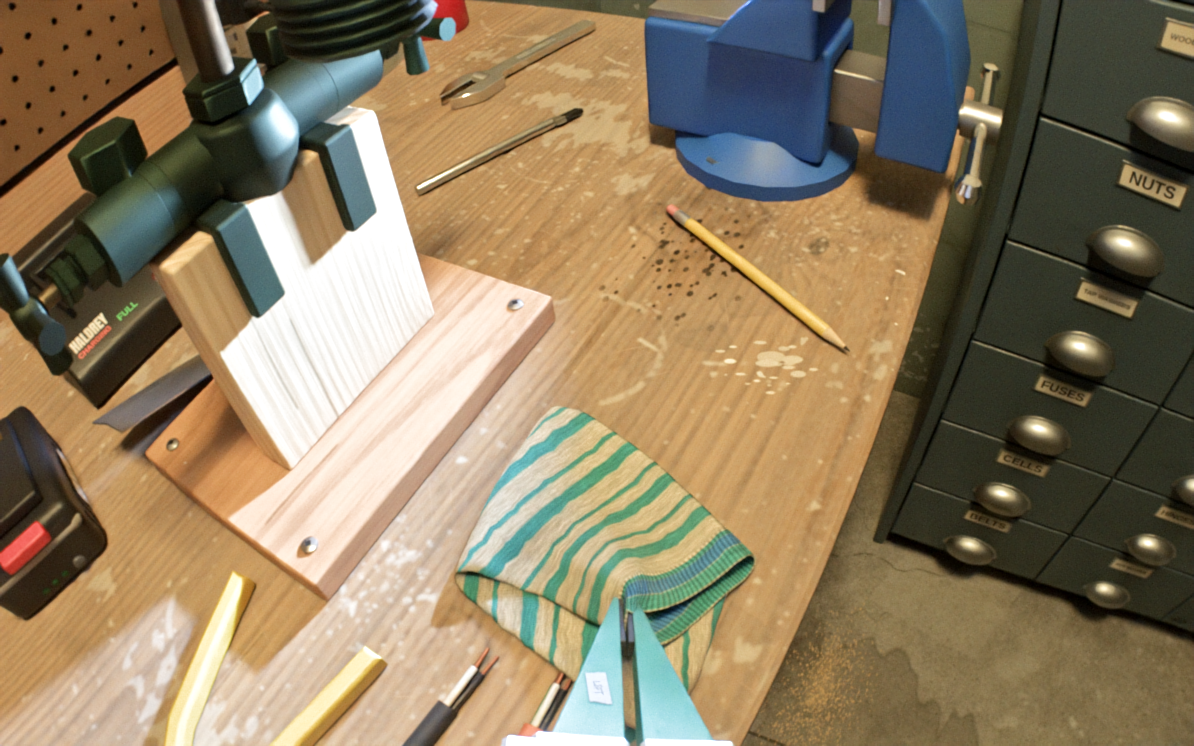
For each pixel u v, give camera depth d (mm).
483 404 379
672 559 296
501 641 292
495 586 308
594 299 434
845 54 460
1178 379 702
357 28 101
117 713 260
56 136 478
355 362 358
